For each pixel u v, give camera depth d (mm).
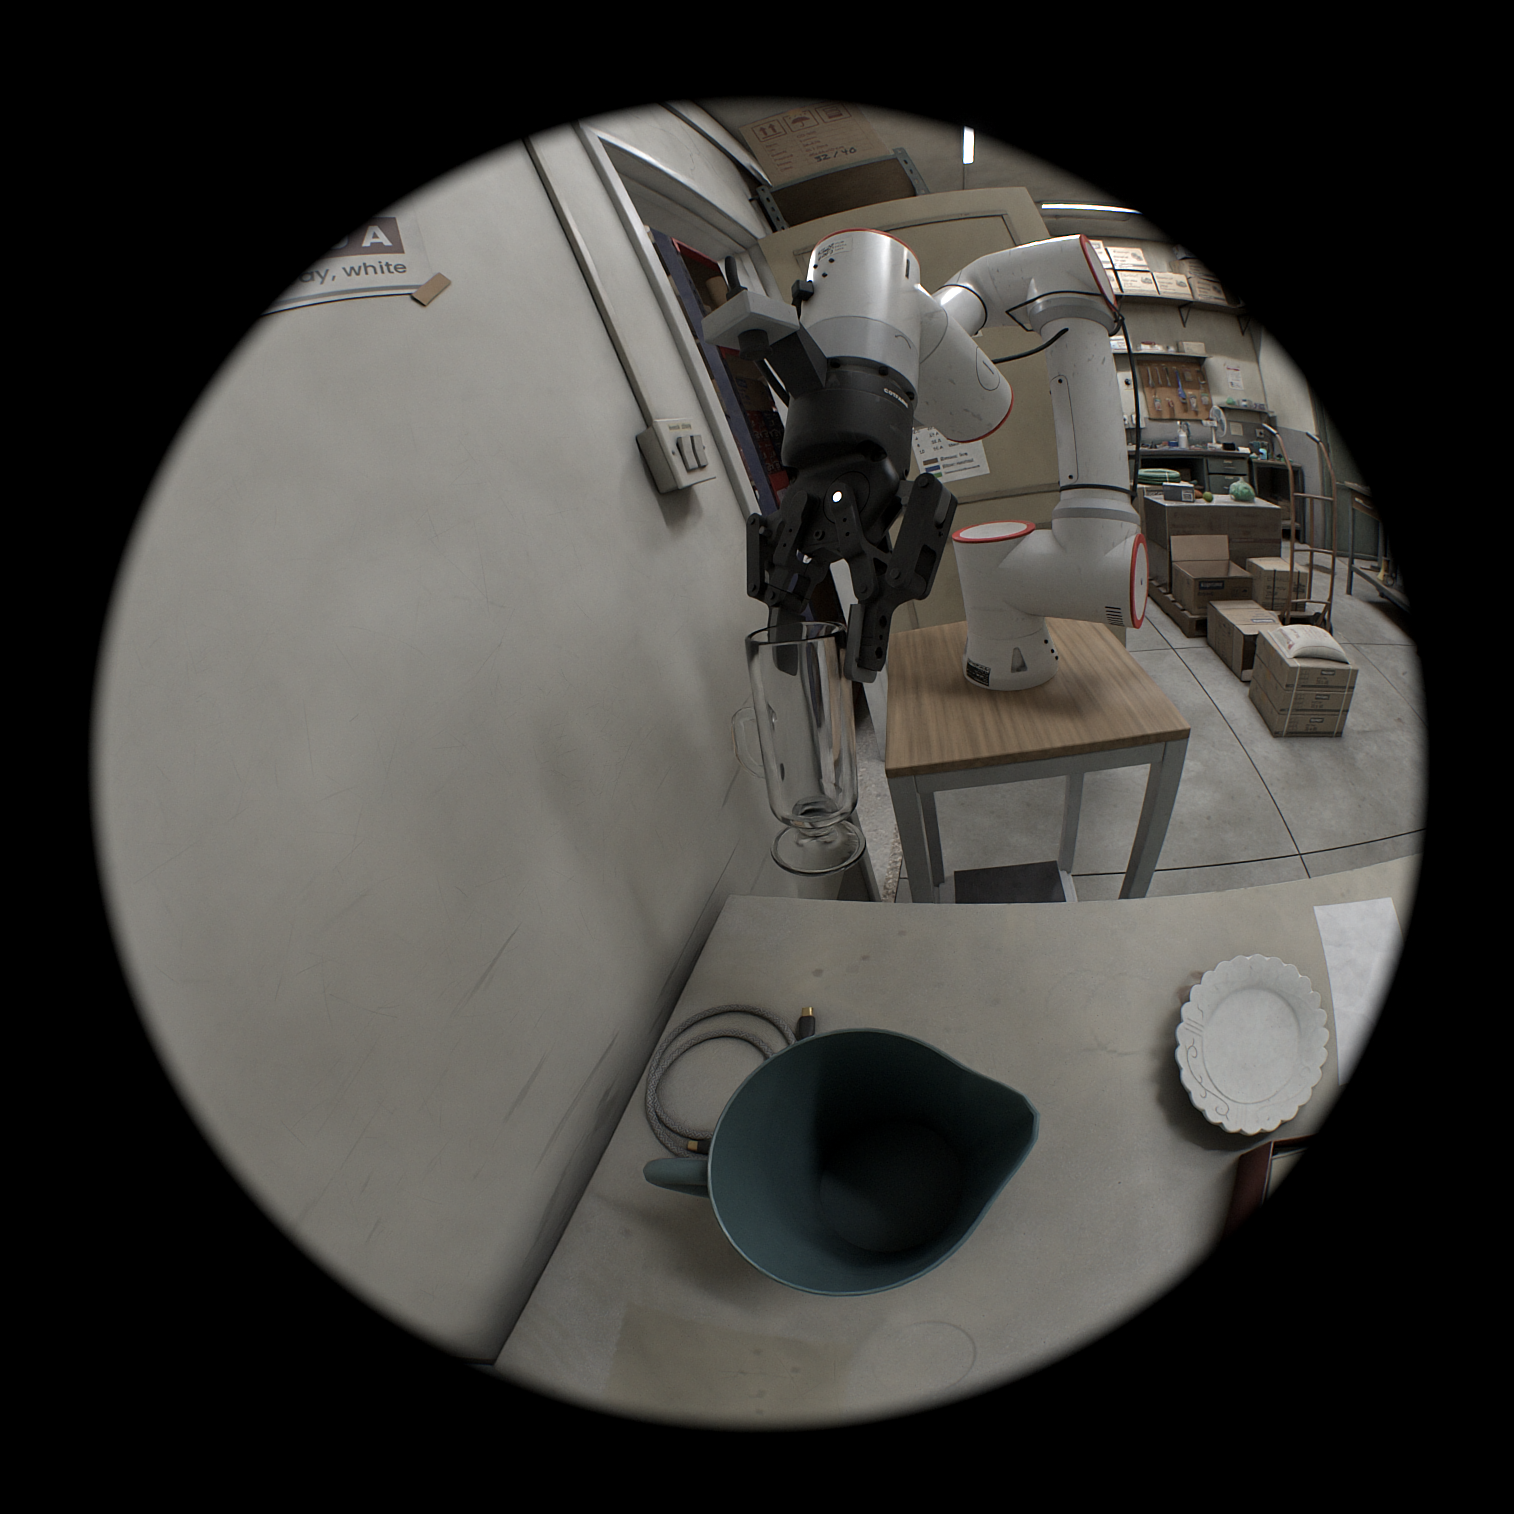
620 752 427
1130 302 2031
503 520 312
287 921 168
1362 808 756
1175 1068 215
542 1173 278
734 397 1422
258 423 126
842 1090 239
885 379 207
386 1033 207
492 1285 190
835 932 444
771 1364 141
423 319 207
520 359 302
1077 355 340
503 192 209
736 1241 133
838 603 2483
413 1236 162
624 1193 281
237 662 149
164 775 110
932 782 568
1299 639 1015
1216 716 1431
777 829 711
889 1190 237
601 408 402
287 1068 143
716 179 670
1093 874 1213
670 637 504
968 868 1424
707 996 430
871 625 222
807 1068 215
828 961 420
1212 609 1639
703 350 1325
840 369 205
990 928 384
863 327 191
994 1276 160
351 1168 151
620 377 425
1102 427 366
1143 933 311
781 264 908
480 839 293
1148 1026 252
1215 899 294
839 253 186
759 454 1562
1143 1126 197
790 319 172
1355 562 1671
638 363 452
